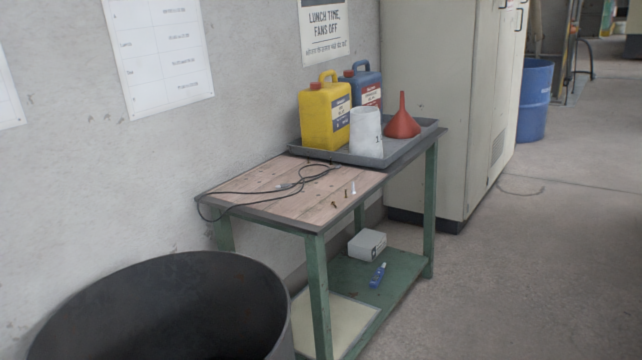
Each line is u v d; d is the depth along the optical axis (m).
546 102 3.559
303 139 1.595
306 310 1.695
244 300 1.255
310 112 1.535
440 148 2.220
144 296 1.224
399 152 1.489
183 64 1.246
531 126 3.581
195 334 1.329
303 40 1.683
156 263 1.212
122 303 1.186
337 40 1.877
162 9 1.160
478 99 2.100
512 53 2.555
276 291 1.121
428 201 1.882
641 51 6.542
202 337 1.338
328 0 1.774
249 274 1.201
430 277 2.028
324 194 1.273
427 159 1.812
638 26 6.414
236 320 1.300
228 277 1.242
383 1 2.108
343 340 1.534
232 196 1.305
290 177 1.410
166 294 1.254
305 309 1.701
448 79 2.068
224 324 1.318
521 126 3.577
